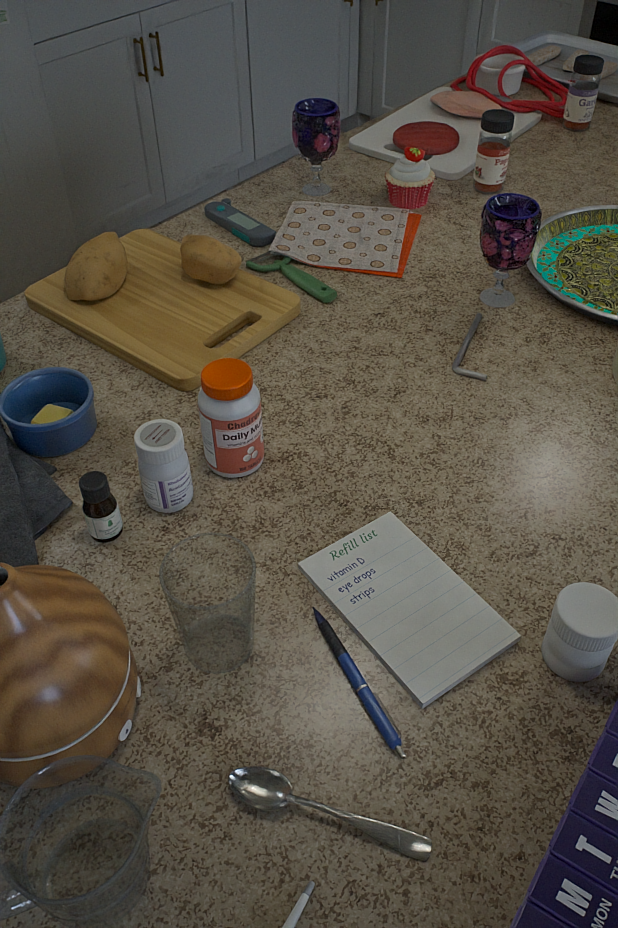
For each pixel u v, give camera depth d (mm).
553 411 837
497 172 1149
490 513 739
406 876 520
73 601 529
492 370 886
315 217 1125
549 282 1007
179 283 984
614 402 846
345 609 658
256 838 538
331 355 909
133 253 1035
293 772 570
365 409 843
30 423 825
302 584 685
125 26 2412
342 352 912
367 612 655
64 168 2490
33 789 564
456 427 822
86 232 2651
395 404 848
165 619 662
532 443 804
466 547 711
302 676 624
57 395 842
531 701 606
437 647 631
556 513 738
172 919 504
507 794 557
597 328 939
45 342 933
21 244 2308
